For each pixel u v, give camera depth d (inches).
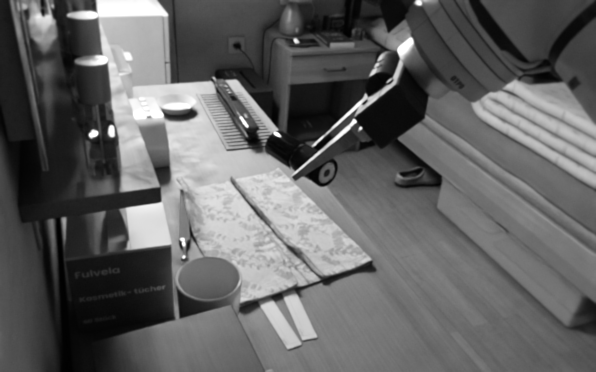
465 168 80.38
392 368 24.69
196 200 34.59
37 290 19.27
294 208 35.06
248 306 27.40
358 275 30.10
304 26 105.58
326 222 33.92
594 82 12.85
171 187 36.48
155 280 24.75
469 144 80.54
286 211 34.68
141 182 19.18
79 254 22.85
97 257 23.07
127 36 68.02
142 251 23.63
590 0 12.52
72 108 24.05
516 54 14.58
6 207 14.91
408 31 97.18
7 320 12.46
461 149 83.00
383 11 16.22
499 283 76.44
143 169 19.97
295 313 27.16
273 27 103.26
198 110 47.64
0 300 11.97
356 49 94.18
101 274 23.62
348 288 29.12
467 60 14.81
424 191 96.81
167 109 45.62
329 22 99.26
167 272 24.71
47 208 17.80
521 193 72.85
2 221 13.87
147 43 69.43
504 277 77.67
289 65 92.05
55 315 24.88
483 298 73.48
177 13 95.05
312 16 102.21
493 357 64.60
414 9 15.84
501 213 74.68
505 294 74.52
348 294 28.71
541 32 13.96
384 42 99.43
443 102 85.22
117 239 25.38
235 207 34.67
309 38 97.19
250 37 102.58
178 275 23.51
